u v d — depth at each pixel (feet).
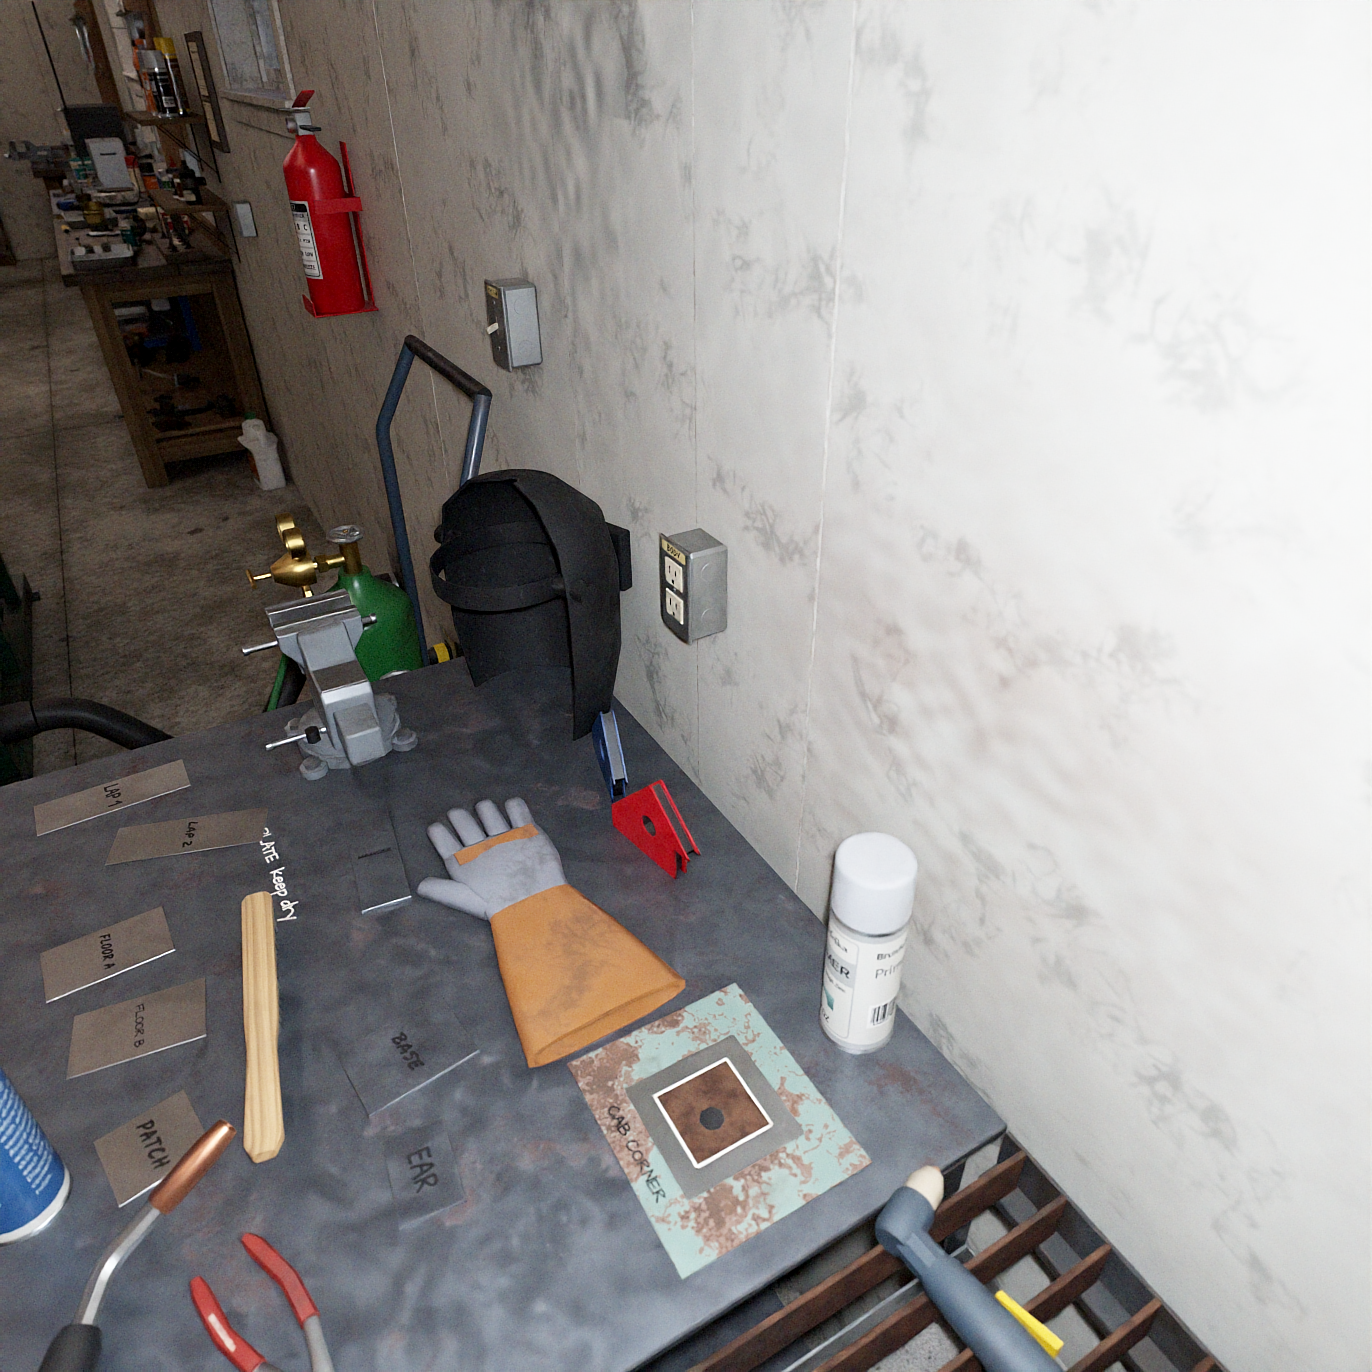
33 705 7.268
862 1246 4.020
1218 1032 2.062
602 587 3.690
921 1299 2.200
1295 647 1.675
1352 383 1.479
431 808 3.645
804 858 3.491
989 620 2.315
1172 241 1.661
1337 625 1.602
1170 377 1.735
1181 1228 2.331
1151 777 2.026
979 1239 3.175
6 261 29.031
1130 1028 2.289
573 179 3.564
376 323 6.885
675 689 4.077
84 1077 2.704
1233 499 1.697
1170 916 2.087
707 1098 2.620
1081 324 1.864
